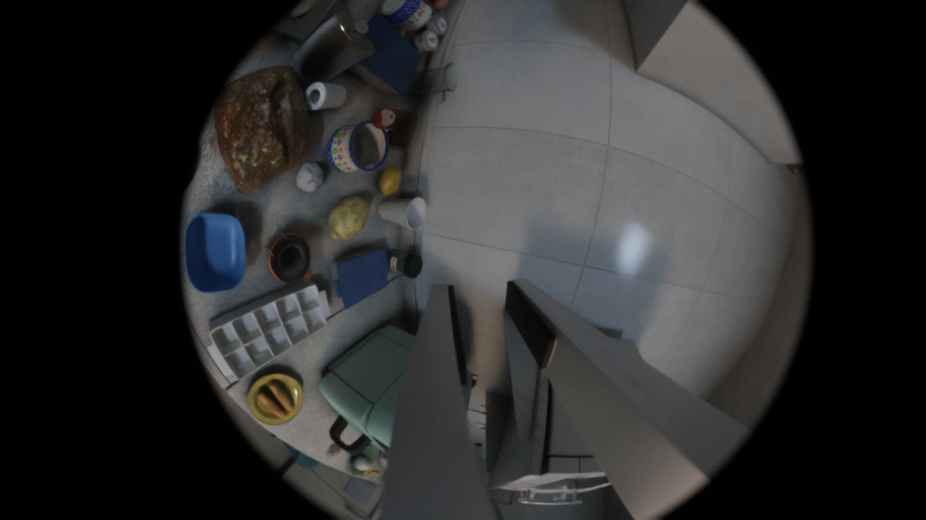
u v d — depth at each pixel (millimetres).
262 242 140
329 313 269
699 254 340
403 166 456
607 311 449
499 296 509
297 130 121
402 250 527
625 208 377
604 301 444
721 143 233
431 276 546
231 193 72
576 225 416
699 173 290
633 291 418
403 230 509
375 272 374
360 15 109
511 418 411
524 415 220
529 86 350
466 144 424
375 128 246
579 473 115
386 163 391
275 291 167
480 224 469
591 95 322
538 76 337
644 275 400
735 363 329
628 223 383
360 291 332
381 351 376
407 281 556
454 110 405
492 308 525
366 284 349
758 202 211
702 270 344
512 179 424
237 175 65
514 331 429
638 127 314
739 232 271
